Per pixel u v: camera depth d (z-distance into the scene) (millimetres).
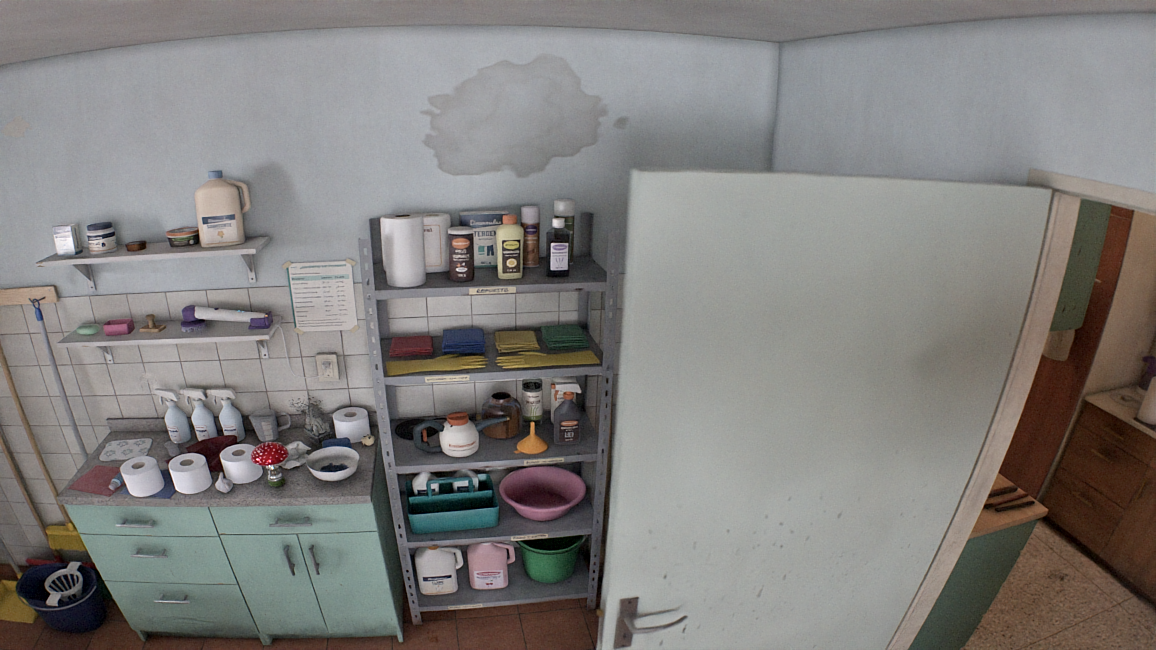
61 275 1937
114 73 1730
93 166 1828
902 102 1504
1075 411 2602
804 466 1185
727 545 1227
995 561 1759
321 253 2089
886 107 1572
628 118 2090
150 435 2163
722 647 1378
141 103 1787
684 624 1306
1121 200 917
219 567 1946
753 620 1358
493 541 2221
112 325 1900
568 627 2348
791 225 978
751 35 1927
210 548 1910
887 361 1130
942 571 1542
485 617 2395
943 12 1165
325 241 2076
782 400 1107
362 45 1857
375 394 1921
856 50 1655
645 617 1267
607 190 2175
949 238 1056
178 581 1945
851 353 1102
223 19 1457
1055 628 2062
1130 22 811
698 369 1043
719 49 2045
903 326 1107
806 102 1959
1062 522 2642
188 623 2028
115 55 1708
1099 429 2470
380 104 1939
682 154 2169
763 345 1053
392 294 1814
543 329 2213
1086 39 919
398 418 2366
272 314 2133
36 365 2030
